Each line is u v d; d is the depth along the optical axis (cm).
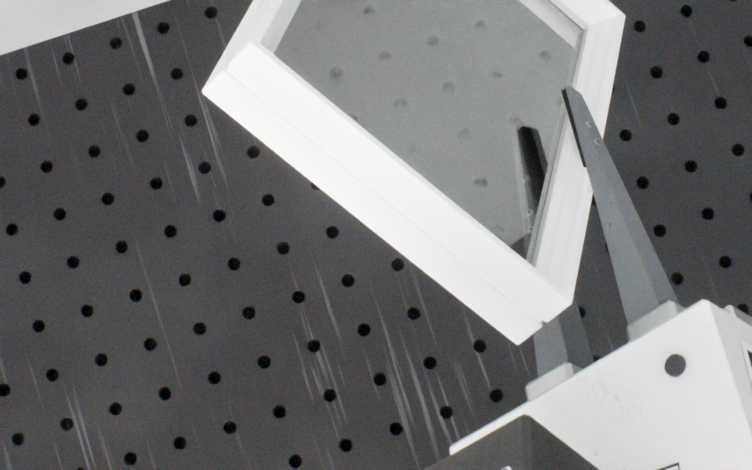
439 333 82.3
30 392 81.6
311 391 81.6
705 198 84.0
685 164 85.7
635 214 52.2
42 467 80.6
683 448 43.5
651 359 45.5
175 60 86.0
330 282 83.0
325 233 83.6
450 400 81.5
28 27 83.4
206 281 83.0
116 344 82.2
